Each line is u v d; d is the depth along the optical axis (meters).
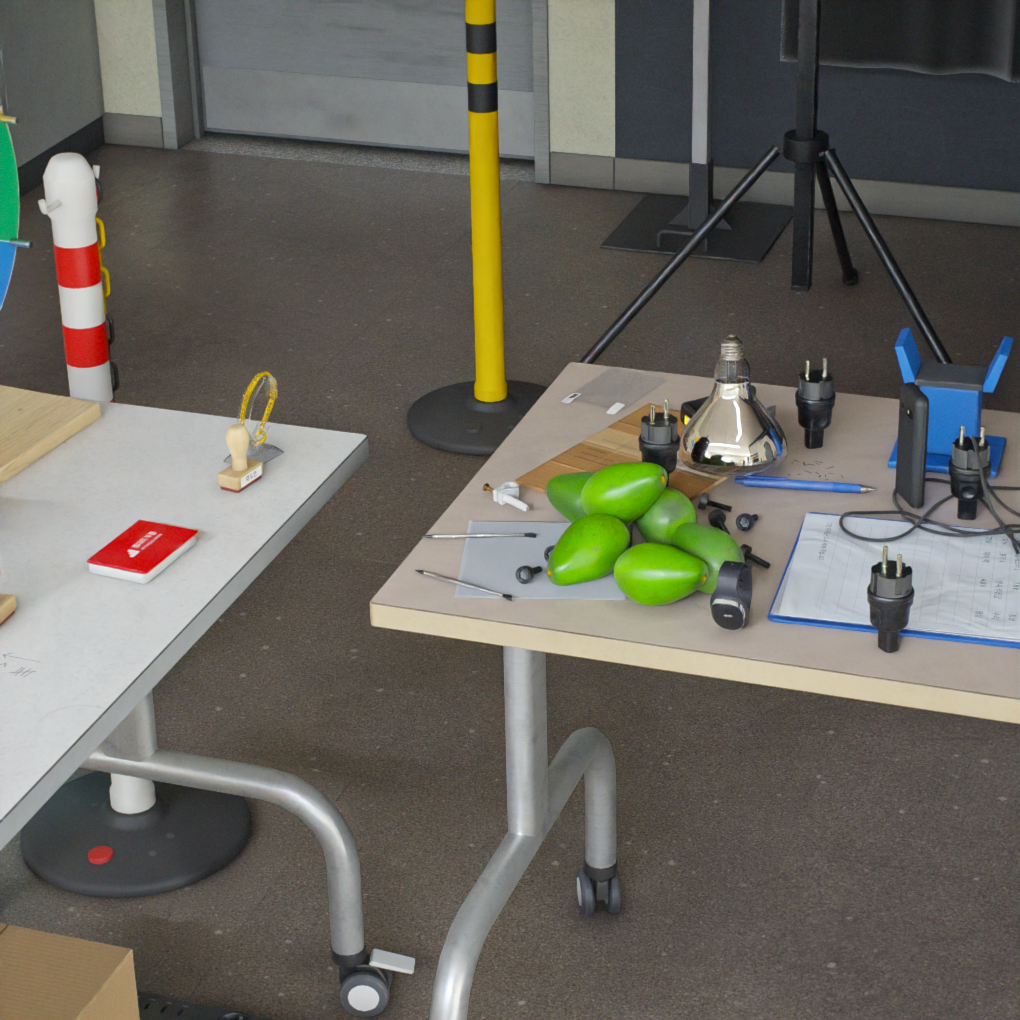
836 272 5.084
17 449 2.609
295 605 3.856
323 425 4.460
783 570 2.369
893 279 4.398
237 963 3.039
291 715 3.561
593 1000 2.959
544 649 2.287
